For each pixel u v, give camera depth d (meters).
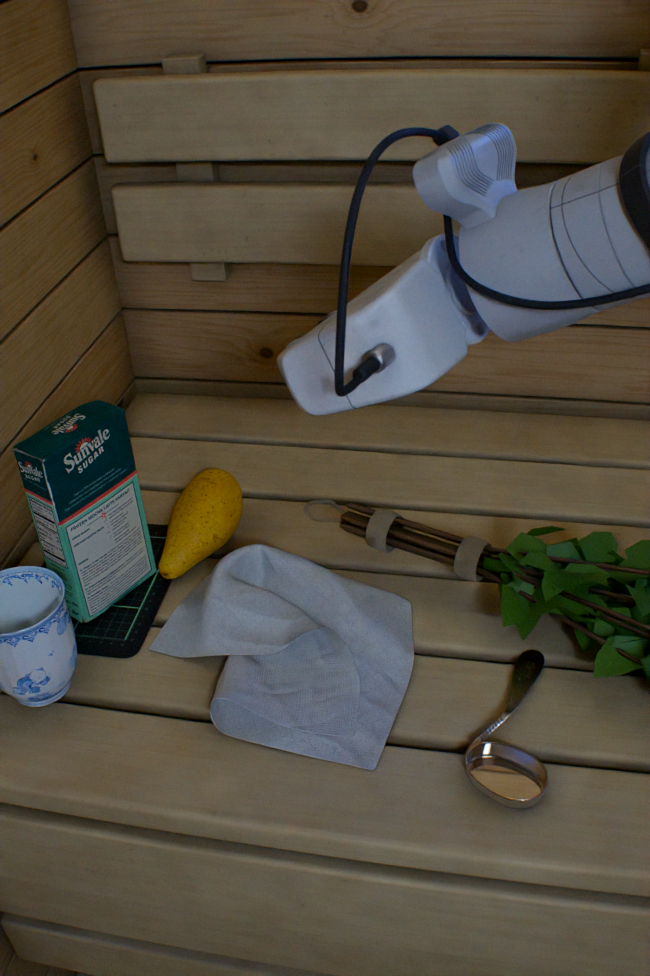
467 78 0.878
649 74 0.844
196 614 0.850
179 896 0.754
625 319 1.028
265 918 0.745
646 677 0.773
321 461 1.052
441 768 0.716
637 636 0.746
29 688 0.762
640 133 0.872
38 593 0.798
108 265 1.107
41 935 0.940
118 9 0.948
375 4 0.897
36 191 0.934
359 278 1.068
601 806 0.678
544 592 0.770
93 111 1.018
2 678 0.757
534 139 0.898
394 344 0.479
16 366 0.927
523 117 0.888
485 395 1.122
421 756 0.727
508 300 0.482
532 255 0.475
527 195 0.486
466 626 0.835
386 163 0.987
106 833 0.726
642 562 0.777
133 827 0.729
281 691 0.783
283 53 0.942
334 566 0.921
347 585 0.843
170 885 0.746
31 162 0.919
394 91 0.900
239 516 0.934
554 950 0.690
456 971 0.811
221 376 1.181
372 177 0.998
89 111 1.018
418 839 0.669
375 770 0.719
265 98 0.929
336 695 0.778
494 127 0.513
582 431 1.065
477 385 1.114
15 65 0.871
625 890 0.643
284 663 0.810
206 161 1.003
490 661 0.815
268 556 0.868
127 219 1.036
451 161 0.468
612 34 0.866
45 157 0.945
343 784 0.711
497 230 0.486
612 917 0.652
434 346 0.495
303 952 0.844
